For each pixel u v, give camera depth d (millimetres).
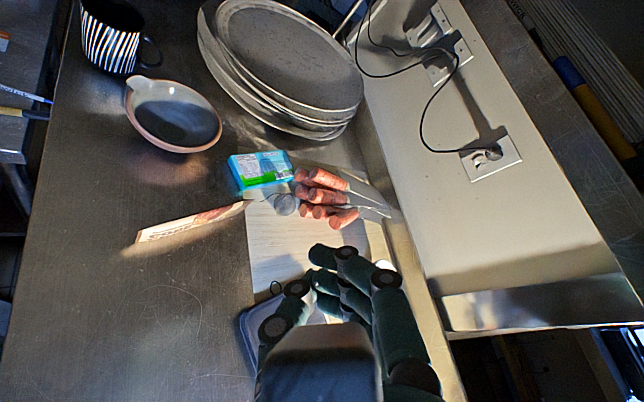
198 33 612
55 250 332
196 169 494
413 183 779
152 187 433
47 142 371
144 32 430
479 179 639
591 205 261
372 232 747
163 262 399
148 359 344
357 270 151
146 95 440
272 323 159
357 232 706
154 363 346
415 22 811
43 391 282
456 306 648
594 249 480
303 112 667
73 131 396
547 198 537
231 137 575
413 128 791
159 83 448
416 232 760
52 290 316
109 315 338
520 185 574
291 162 658
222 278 443
